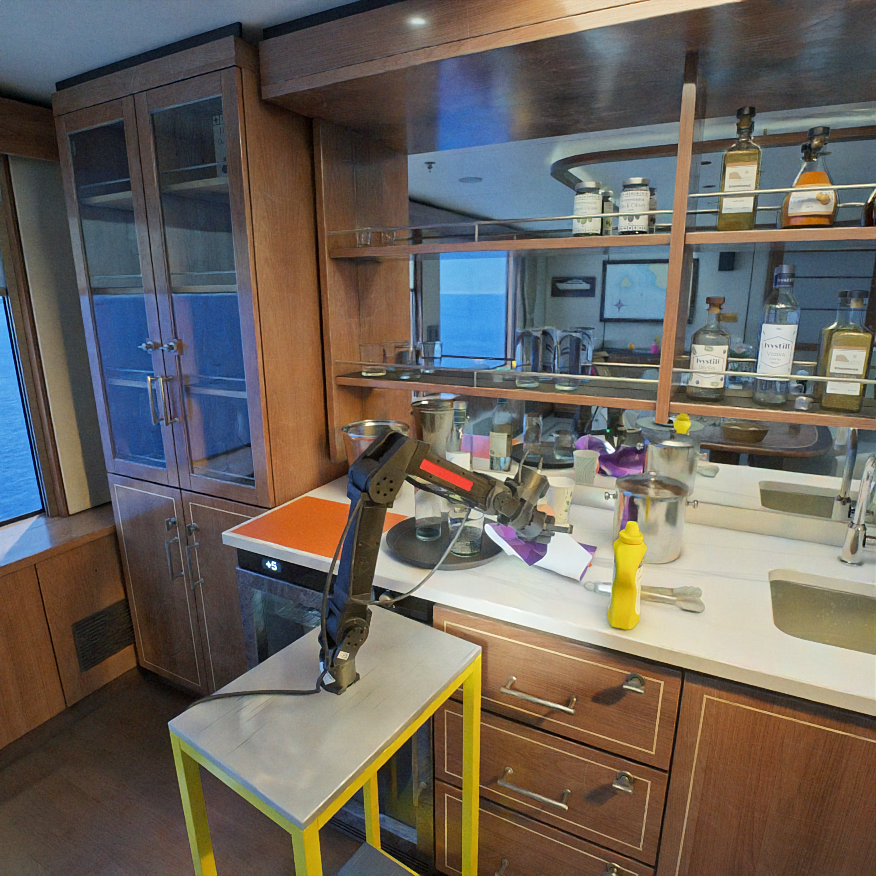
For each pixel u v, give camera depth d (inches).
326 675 37.34
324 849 61.01
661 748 40.27
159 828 63.23
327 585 33.86
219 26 52.65
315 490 68.20
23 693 71.11
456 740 49.18
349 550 36.57
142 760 72.79
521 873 49.35
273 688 37.99
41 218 74.26
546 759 45.19
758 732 36.75
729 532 55.50
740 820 38.72
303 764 31.73
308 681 38.70
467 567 48.20
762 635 38.67
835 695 33.29
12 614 69.06
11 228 72.04
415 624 45.43
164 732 77.66
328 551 51.97
